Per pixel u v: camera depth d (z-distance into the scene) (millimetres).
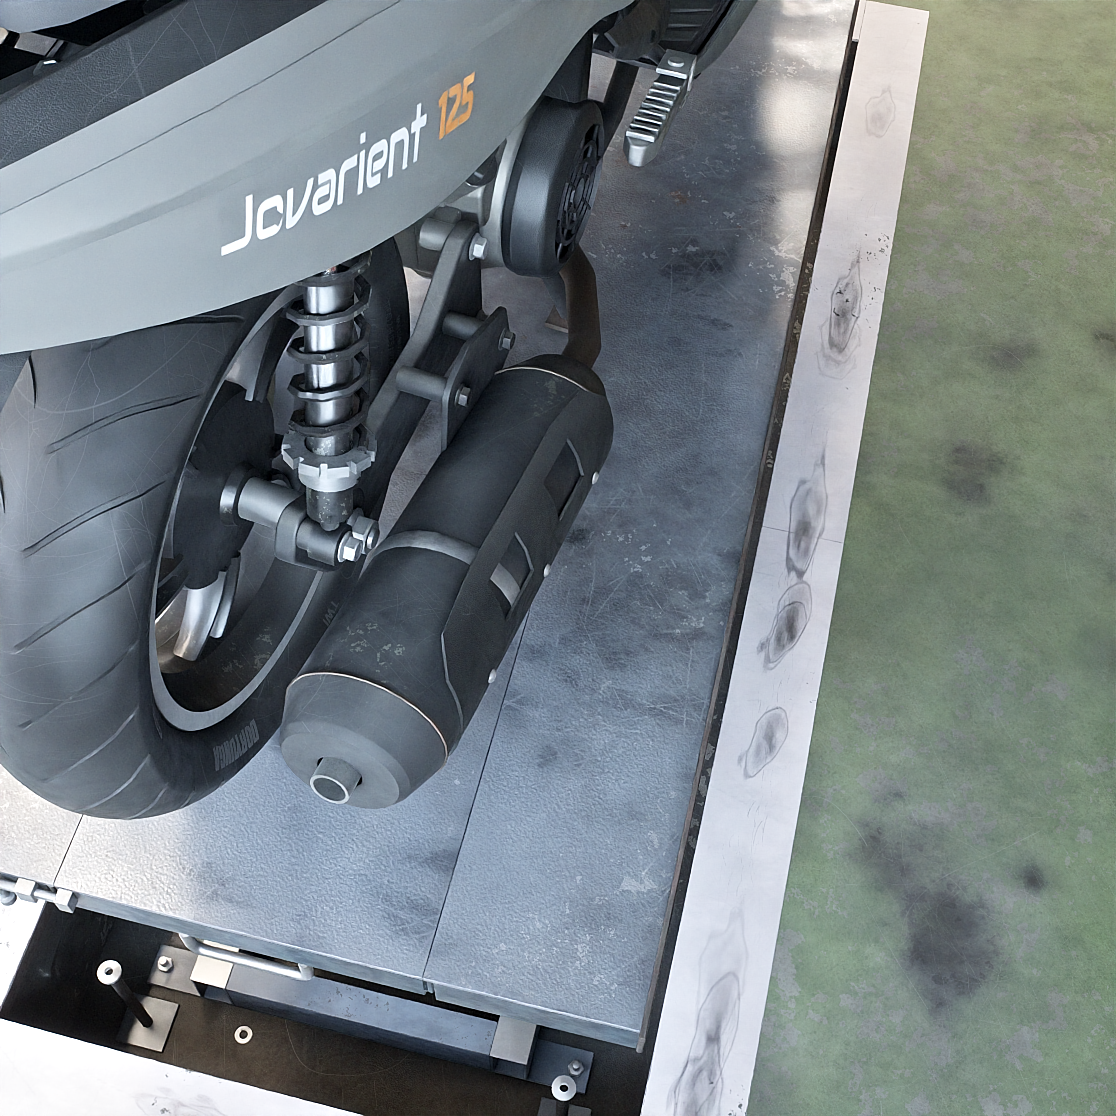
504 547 971
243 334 896
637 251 1560
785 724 1791
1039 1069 1579
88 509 836
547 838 1216
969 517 1954
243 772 1242
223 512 1047
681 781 1245
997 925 1662
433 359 1122
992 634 1861
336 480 916
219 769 1082
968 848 1711
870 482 1980
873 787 1749
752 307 1522
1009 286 2170
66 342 629
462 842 1213
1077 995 1621
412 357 1091
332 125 671
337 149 689
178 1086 1555
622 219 1585
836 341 2108
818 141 1654
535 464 1018
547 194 1134
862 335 2115
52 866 1195
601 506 1390
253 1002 1799
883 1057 1584
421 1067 1805
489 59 784
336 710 884
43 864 1196
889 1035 1596
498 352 1120
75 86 564
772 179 1621
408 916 1180
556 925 1178
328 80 655
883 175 2287
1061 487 1982
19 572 842
